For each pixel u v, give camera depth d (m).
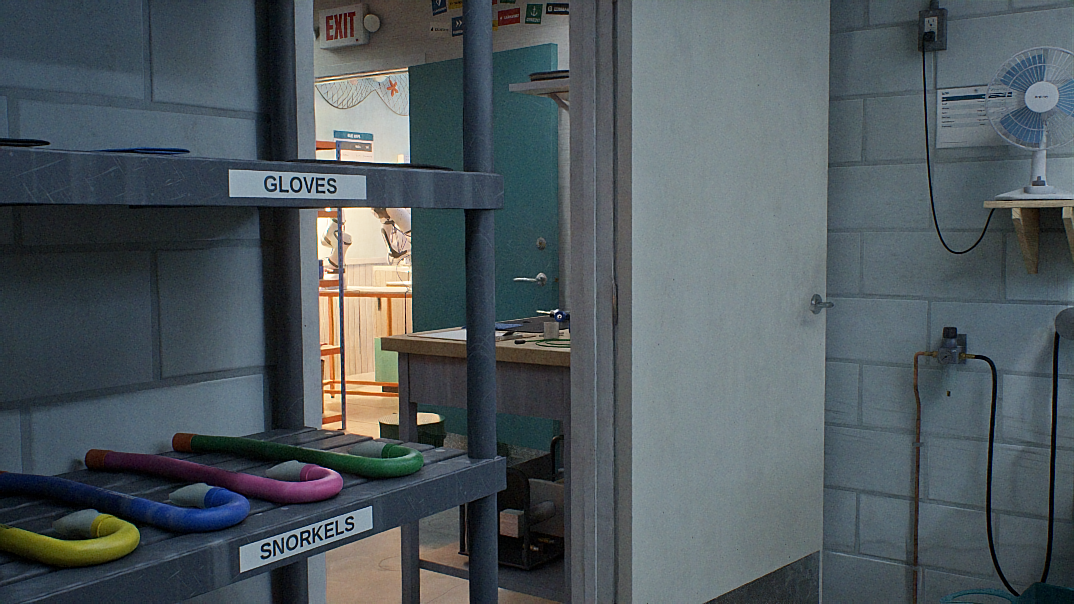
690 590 2.803
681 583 2.771
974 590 2.877
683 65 2.671
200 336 1.623
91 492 1.232
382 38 5.427
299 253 1.717
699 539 2.822
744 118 2.885
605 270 2.611
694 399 2.775
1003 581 3.032
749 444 2.981
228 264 1.661
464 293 5.076
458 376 3.002
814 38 3.137
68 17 1.430
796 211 3.108
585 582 2.694
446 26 5.178
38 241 1.408
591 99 2.590
